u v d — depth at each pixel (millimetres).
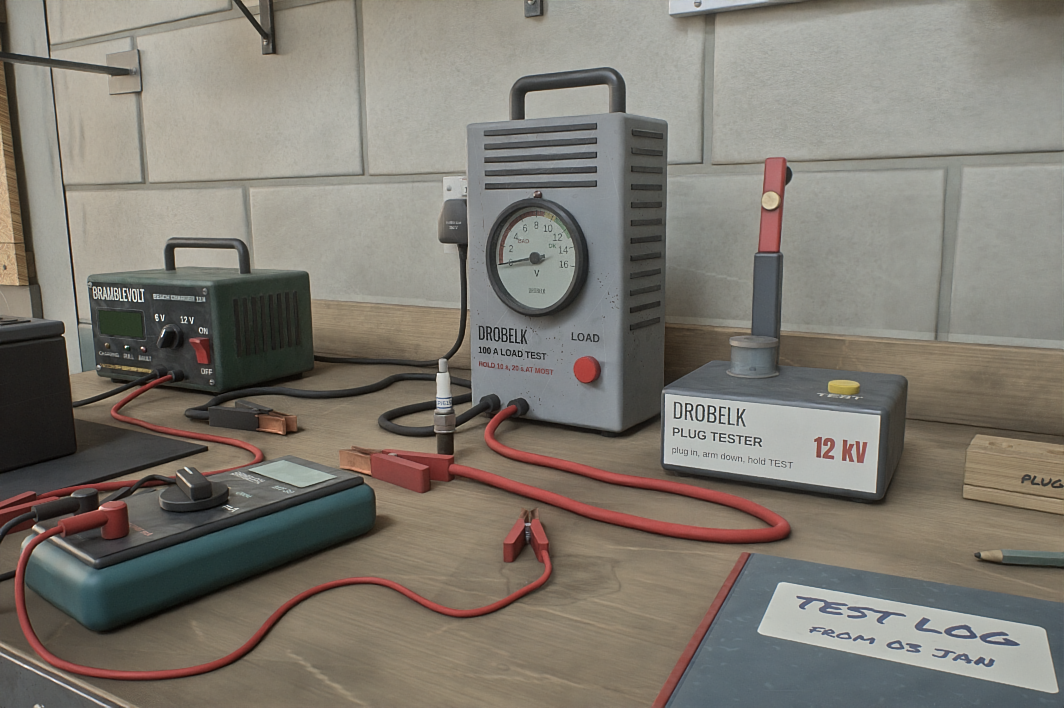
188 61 1227
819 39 780
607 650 376
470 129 736
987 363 722
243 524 445
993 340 744
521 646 380
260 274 915
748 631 358
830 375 630
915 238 764
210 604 423
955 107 732
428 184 1038
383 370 1014
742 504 538
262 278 905
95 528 408
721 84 833
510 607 417
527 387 745
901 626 361
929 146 747
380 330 1074
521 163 713
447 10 985
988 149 724
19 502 538
